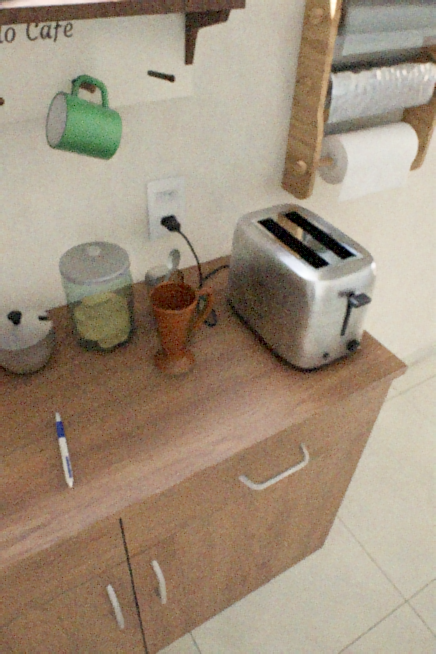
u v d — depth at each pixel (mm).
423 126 1137
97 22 708
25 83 707
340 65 941
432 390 1997
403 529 1552
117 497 679
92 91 682
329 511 1217
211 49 839
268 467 864
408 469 1716
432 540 1528
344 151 1012
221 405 808
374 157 1044
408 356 2048
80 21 695
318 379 859
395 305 1741
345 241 839
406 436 1821
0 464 710
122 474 706
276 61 918
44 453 726
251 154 1017
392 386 2005
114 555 762
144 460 725
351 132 1041
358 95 967
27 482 690
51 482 692
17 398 801
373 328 1758
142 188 932
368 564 1466
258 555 1134
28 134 768
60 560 687
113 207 924
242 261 886
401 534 1539
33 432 753
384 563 1470
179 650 1279
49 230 884
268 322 872
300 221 909
